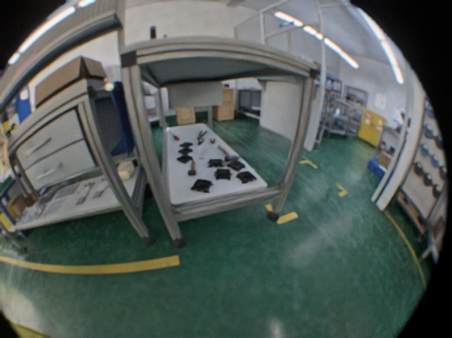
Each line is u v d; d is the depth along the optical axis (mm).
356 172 1168
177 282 534
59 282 413
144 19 1218
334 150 1659
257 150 1523
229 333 356
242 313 417
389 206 680
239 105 3113
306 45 2033
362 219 664
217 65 486
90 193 693
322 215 757
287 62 264
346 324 230
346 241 576
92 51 1317
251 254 624
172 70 525
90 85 235
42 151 262
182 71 591
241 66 488
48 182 333
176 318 408
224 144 1026
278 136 1960
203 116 3180
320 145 1770
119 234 727
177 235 629
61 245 611
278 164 1270
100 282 489
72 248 612
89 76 281
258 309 422
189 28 1659
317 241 624
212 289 508
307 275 495
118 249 650
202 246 675
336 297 363
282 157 1389
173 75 693
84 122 279
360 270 411
